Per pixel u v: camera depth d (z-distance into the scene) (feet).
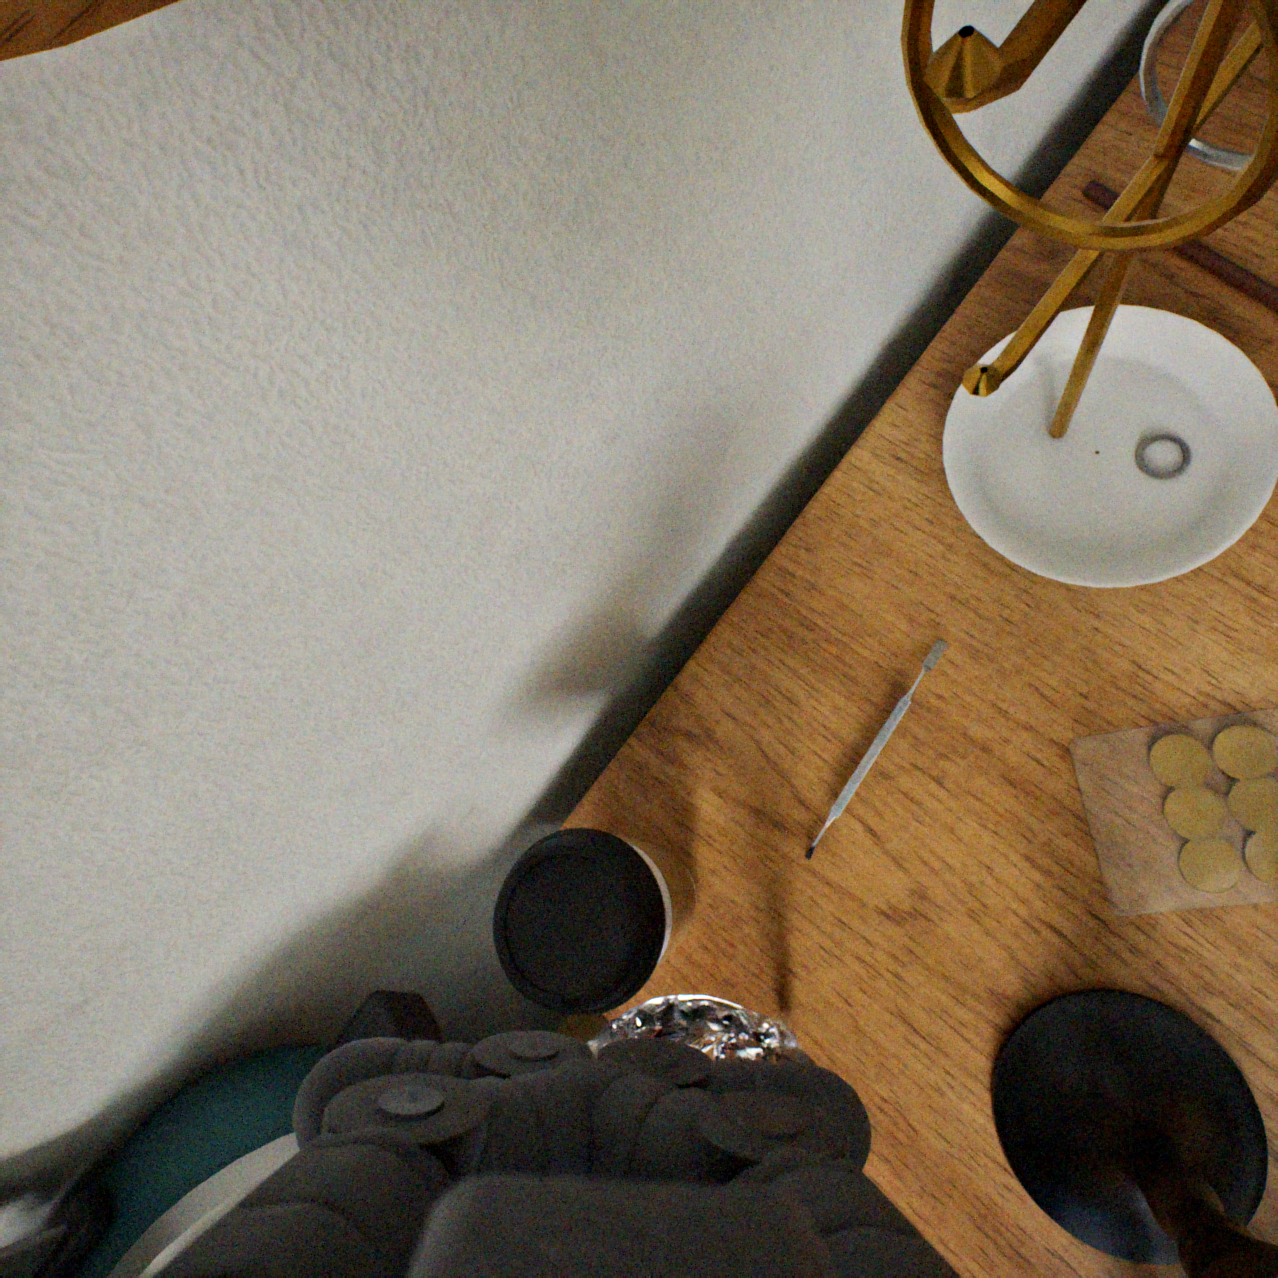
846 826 1.207
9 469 0.467
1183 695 1.119
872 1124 1.110
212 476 0.570
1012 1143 1.041
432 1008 1.659
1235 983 1.030
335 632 0.765
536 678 1.146
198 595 0.620
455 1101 0.294
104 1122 0.956
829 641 1.276
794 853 1.220
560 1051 0.354
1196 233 0.472
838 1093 0.348
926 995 1.127
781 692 1.279
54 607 0.537
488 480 0.808
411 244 0.583
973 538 1.248
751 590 1.331
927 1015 1.121
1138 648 1.148
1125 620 1.161
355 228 0.543
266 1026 1.132
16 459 0.467
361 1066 0.333
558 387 0.807
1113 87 1.560
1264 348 1.189
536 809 1.448
